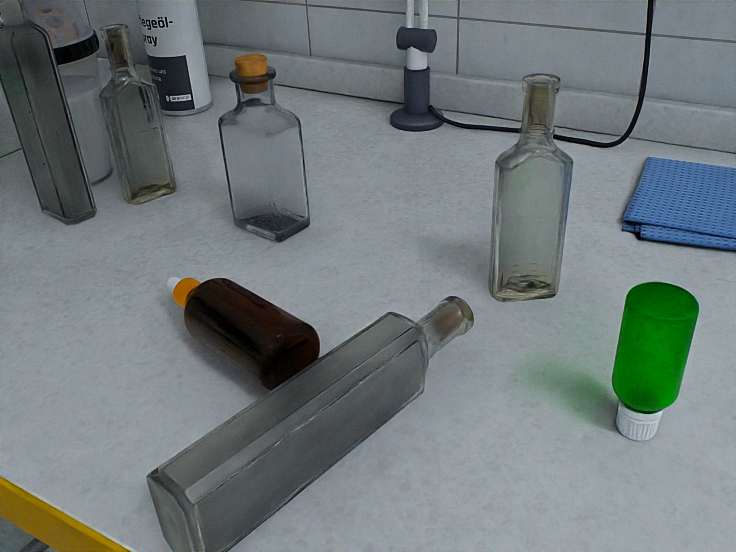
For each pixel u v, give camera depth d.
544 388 0.421
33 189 0.689
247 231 0.600
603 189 0.637
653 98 0.714
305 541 0.338
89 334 0.486
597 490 0.356
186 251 0.576
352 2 0.837
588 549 0.328
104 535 0.347
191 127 0.814
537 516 0.345
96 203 0.657
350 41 0.863
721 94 0.685
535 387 0.422
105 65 1.047
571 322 0.474
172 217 0.627
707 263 0.528
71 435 0.405
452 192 0.645
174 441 0.397
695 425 0.391
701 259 0.533
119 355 0.465
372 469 0.374
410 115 0.780
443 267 0.539
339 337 0.471
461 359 0.447
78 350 0.471
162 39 0.798
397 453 0.383
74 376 0.449
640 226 0.571
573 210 0.606
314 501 0.358
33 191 0.686
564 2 0.717
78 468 0.383
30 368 0.457
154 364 0.455
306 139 0.768
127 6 1.020
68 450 0.395
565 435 0.389
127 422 0.412
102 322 0.497
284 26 0.901
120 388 0.437
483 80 0.785
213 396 0.427
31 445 0.399
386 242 0.574
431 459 0.378
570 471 0.367
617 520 0.341
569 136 0.744
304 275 0.537
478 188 0.650
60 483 0.375
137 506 0.360
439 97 0.820
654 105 0.704
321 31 0.877
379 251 0.563
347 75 0.868
